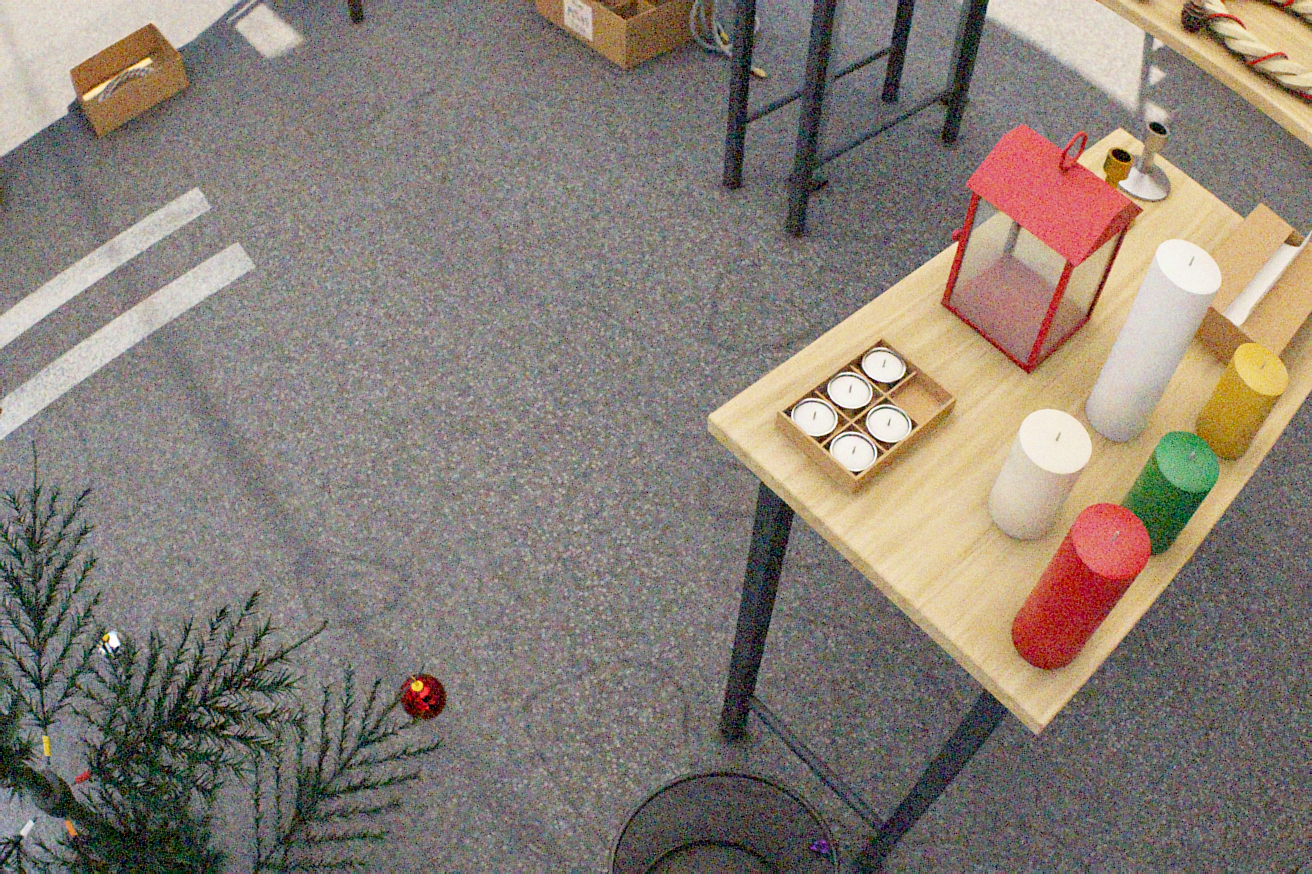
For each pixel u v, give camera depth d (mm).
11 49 2625
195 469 1752
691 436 1829
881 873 1402
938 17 2644
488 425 1829
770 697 1561
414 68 2433
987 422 927
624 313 1984
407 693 1246
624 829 1157
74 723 1454
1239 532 1743
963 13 2208
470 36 2514
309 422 1820
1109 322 1004
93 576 1614
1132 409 881
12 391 1838
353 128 2296
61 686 1489
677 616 1635
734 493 1766
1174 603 1660
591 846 1418
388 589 1640
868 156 2275
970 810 1457
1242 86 1112
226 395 1848
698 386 1891
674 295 2013
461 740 1502
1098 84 2517
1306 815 1420
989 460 903
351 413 1834
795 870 1405
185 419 1814
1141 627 1634
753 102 2371
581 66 2437
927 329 987
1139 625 1636
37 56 2579
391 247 2072
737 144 2092
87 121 2355
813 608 1649
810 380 947
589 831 1431
